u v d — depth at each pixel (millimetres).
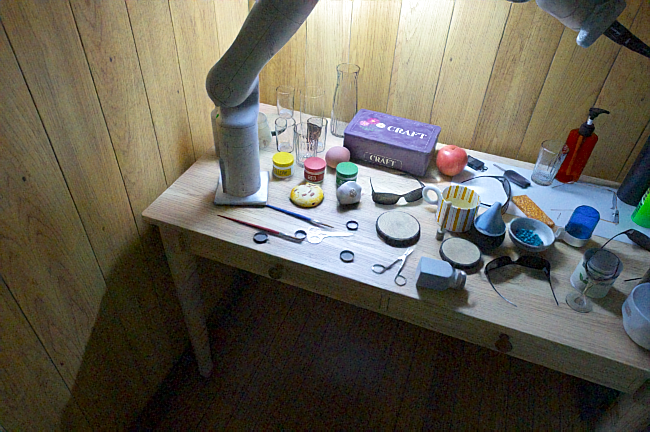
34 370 971
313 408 1537
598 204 1218
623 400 995
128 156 1068
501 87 1285
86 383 1141
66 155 901
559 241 1106
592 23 855
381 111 1456
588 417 1531
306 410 1531
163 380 1506
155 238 1254
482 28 1213
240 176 1114
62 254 958
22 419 976
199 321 1406
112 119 991
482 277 1008
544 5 860
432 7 1224
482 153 1382
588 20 866
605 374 950
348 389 1593
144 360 1365
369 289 988
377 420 1517
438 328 1046
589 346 888
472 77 1296
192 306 1339
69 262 982
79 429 1164
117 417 1310
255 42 882
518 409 1568
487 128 1370
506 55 1232
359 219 1133
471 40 1240
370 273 1002
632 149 1266
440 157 1256
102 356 1172
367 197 1200
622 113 1220
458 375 1652
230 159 1085
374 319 1817
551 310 949
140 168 1119
